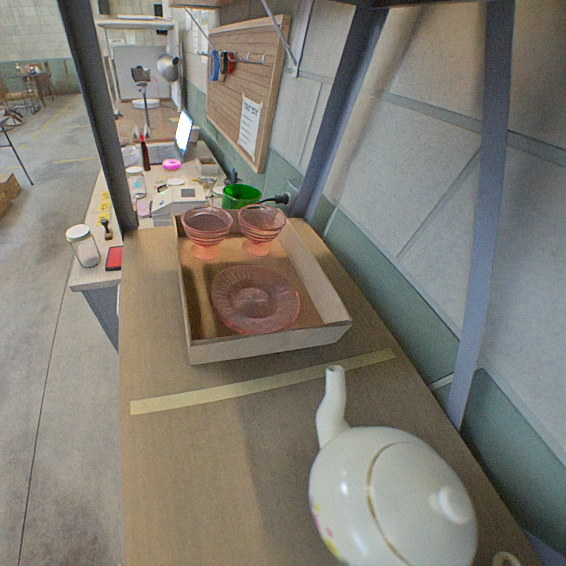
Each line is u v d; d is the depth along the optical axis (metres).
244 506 0.228
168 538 0.208
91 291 0.717
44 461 1.003
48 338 1.404
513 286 0.227
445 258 0.297
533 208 0.201
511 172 0.212
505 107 0.187
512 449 0.238
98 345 1.394
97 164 3.125
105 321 0.849
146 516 0.219
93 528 0.867
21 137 4.079
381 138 0.356
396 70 0.305
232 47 0.817
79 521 0.877
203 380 0.312
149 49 2.129
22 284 1.674
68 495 0.930
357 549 0.144
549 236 0.193
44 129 4.409
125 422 0.275
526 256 0.212
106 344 1.401
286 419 0.284
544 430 0.211
